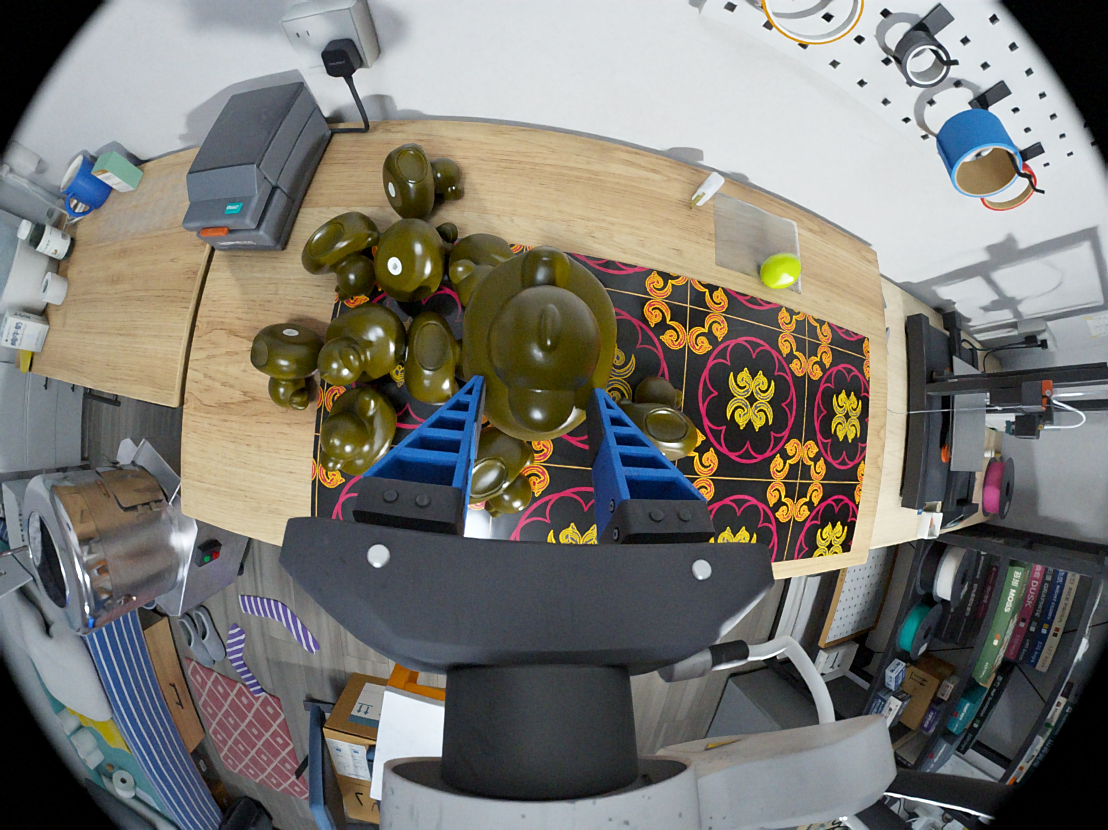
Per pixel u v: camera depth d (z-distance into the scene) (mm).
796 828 513
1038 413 320
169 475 651
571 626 73
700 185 414
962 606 581
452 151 373
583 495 379
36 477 274
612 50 262
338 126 353
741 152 377
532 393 126
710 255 410
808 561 419
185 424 318
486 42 261
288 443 340
